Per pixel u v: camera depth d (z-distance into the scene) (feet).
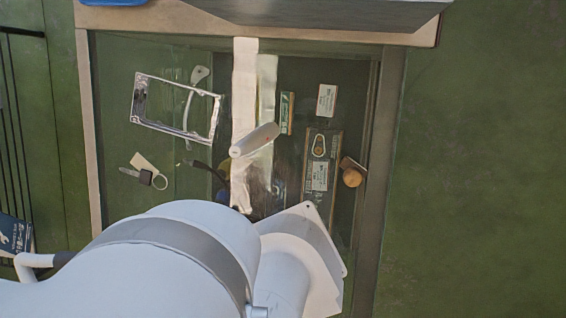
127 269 0.372
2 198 5.783
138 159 1.854
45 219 5.737
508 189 4.402
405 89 4.330
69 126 5.253
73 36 4.904
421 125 4.398
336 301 1.588
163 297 0.351
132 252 0.400
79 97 5.111
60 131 5.300
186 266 0.409
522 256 4.569
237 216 0.641
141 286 0.353
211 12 1.274
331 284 1.567
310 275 1.553
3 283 0.352
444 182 4.515
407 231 4.751
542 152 4.236
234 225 0.607
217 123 1.711
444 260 4.759
